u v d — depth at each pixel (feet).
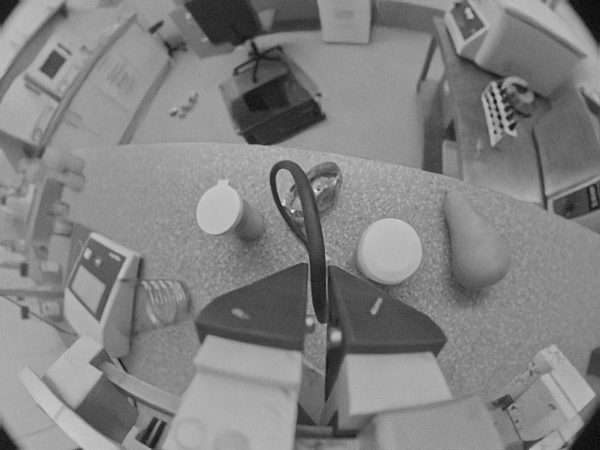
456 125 1.743
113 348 0.761
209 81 5.571
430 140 3.177
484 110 1.616
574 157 0.799
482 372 0.533
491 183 1.486
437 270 0.683
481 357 0.553
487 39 1.277
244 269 0.851
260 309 0.165
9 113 1.751
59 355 1.037
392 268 0.543
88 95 3.725
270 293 0.201
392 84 4.145
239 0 2.546
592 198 0.623
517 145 1.453
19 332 0.837
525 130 1.440
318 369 0.684
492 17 1.006
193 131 5.148
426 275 0.690
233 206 0.630
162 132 5.528
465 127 1.644
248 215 0.720
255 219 0.777
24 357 0.680
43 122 2.861
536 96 1.429
